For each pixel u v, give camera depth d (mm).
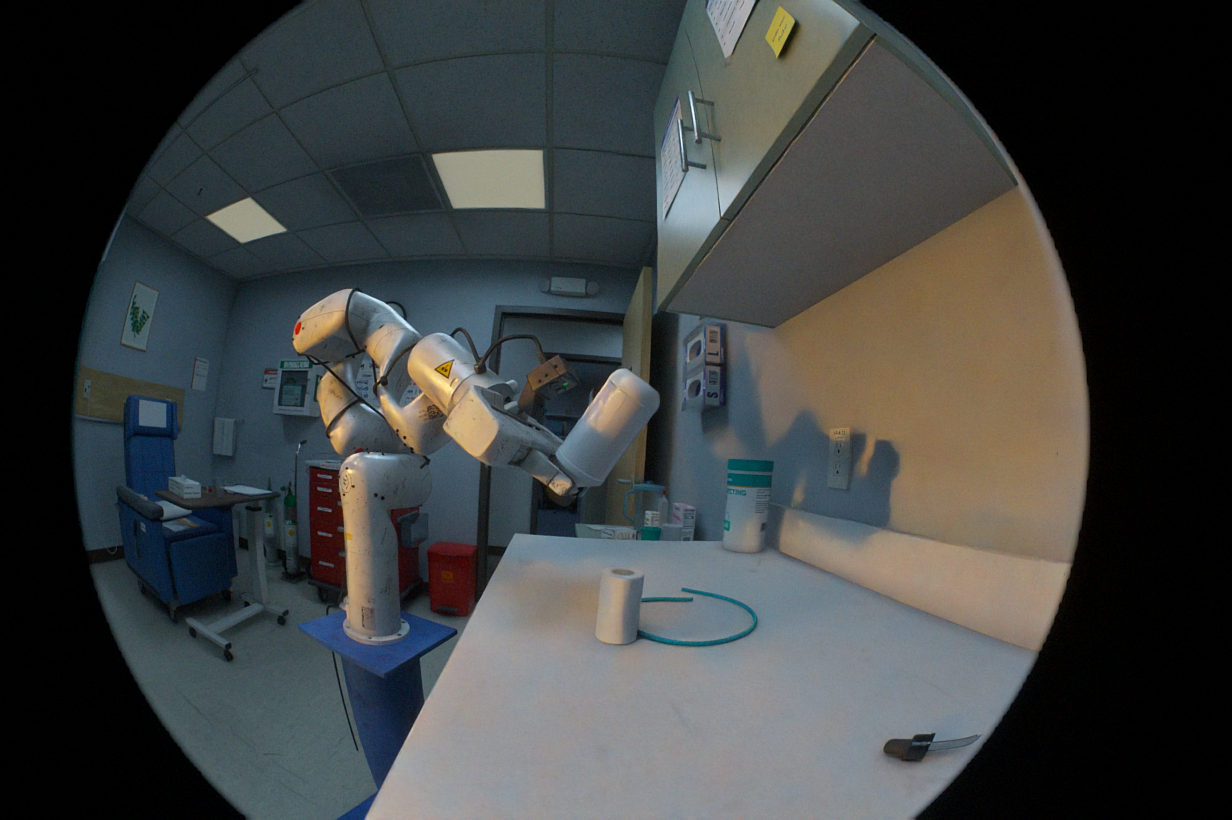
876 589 483
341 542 2120
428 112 1239
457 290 2810
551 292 2809
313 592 2235
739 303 849
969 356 342
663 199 890
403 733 540
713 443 1404
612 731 233
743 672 313
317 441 2704
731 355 1274
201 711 594
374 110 1147
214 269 2269
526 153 1603
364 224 2172
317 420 2712
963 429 360
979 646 205
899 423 509
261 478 2657
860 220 425
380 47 773
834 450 690
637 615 396
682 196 729
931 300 413
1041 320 174
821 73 200
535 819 137
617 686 300
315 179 1554
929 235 380
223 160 1027
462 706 247
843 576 580
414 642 593
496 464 357
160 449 1439
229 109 664
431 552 2496
